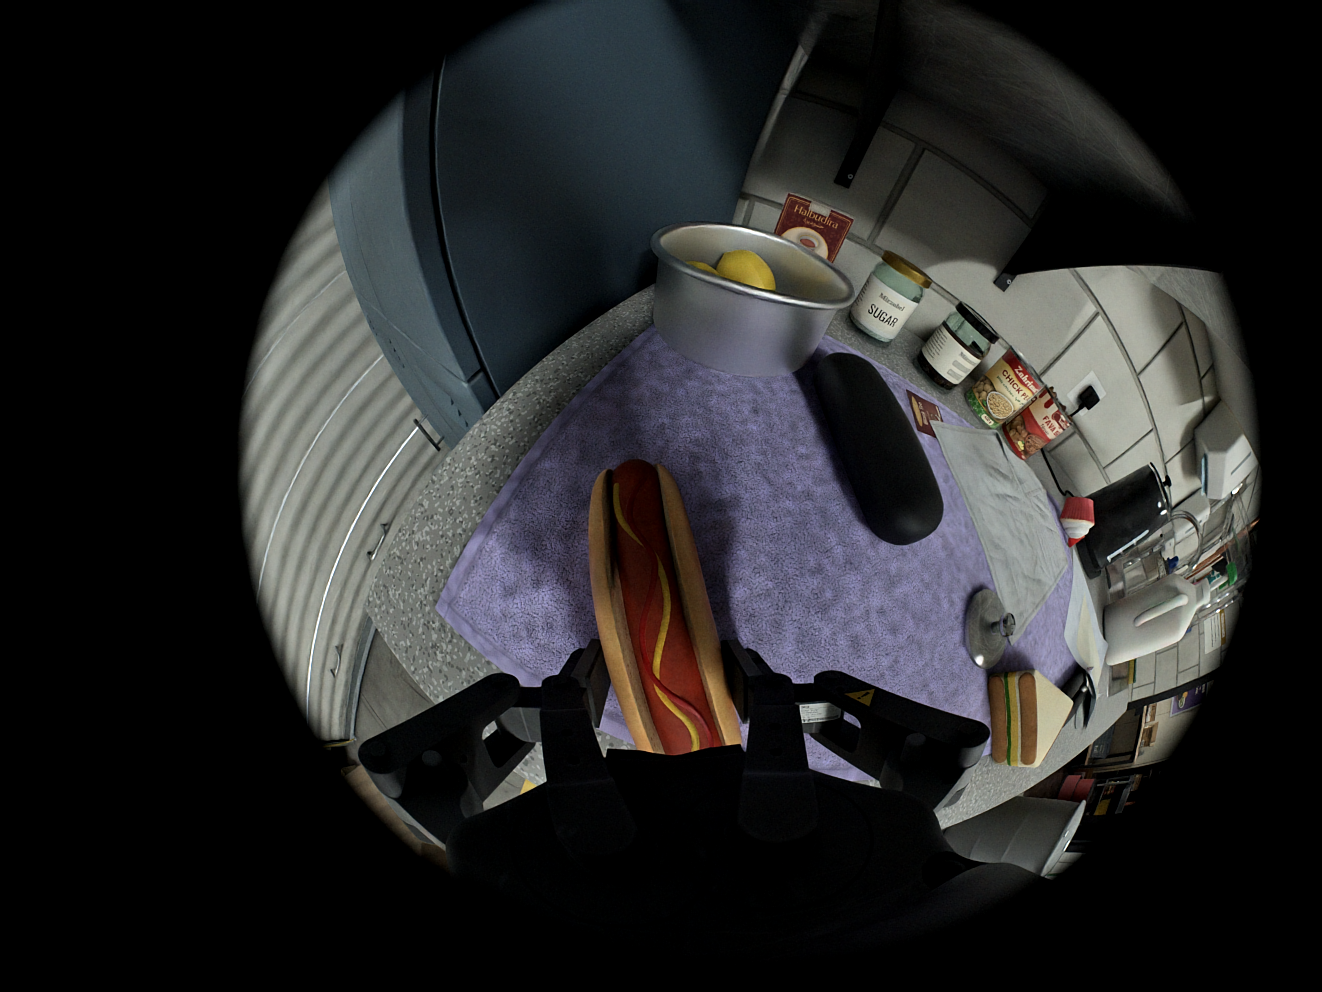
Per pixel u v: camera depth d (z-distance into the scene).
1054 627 0.179
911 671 0.132
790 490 0.176
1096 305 0.190
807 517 0.170
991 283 0.290
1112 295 0.152
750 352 0.194
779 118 0.213
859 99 0.154
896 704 0.054
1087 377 0.277
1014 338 0.329
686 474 0.163
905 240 0.310
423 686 0.052
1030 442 0.298
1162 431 0.179
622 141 0.112
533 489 0.130
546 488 0.133
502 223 0.088
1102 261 0.085
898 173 0.232
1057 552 0.245
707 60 0.076
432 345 0.109
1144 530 0.157
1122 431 0.273
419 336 0.109
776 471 0.181
